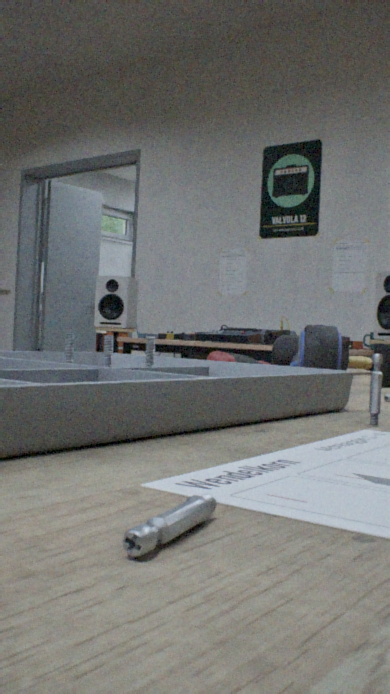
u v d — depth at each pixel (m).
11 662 0.105
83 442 0.297
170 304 4.759
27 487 0.222
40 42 4.691
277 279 4.243
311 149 4.110
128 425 0.317
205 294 4.577
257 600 0.135
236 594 0.138
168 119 4.796
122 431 0.314
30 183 5.820
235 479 0.247
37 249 5.904
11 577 0.141
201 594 0.137
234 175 4.449
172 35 4.498
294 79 4.186
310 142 4.114
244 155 4.404
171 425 0.343
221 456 0.297
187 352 3.829
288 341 0.977
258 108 4.343
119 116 5.086
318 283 4.072
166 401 0.337
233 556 0.162
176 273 4.730
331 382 0.484
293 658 0.111
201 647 0.114
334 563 0.160
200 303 4.601
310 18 4.123
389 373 0.795
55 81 5.447
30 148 5.707
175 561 0.157
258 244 4.330
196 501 0.185
